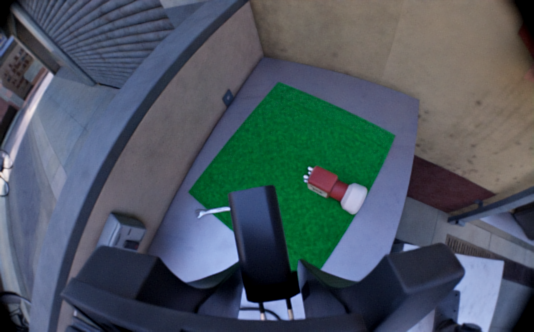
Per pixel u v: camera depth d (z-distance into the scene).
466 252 0.821
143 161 0.388
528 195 0.340
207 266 0.423
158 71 0.358
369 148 0.450
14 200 2.266
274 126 0.526
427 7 0.261
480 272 0.266
